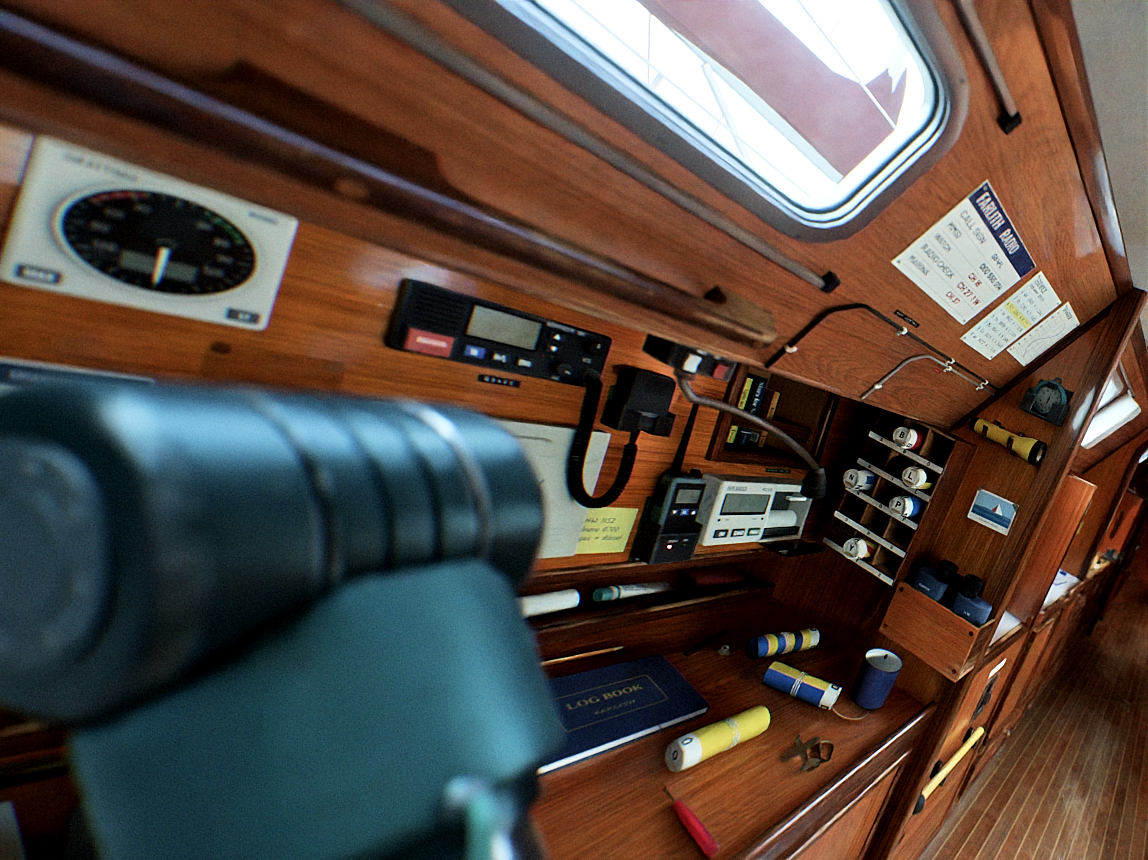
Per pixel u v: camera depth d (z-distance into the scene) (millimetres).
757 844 579
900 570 958
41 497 119
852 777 746
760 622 1046
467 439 196
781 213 431
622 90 302
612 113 308
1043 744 2477
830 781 712
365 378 457
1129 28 423
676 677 778
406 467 171
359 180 237
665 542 747
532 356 561
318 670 143
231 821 128
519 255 304
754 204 411
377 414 175
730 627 985
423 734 157
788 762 740
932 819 1429
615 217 364
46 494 119
